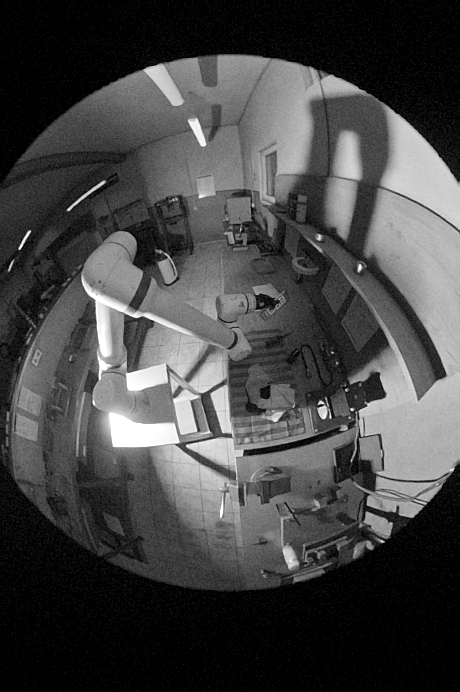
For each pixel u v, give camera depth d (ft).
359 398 1.328
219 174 8.366
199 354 6.233
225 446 3.924
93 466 2.398
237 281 4.236
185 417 3.942
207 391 5.216
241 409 2.192
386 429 1.055
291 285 3.937
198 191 9.400
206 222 11.750
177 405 4.191
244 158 6.741
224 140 5.891
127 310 0.971
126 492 2.374
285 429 1.893
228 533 1.587
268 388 2.280
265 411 2.076
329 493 1.046
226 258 5.192
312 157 1.631
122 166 5.903
